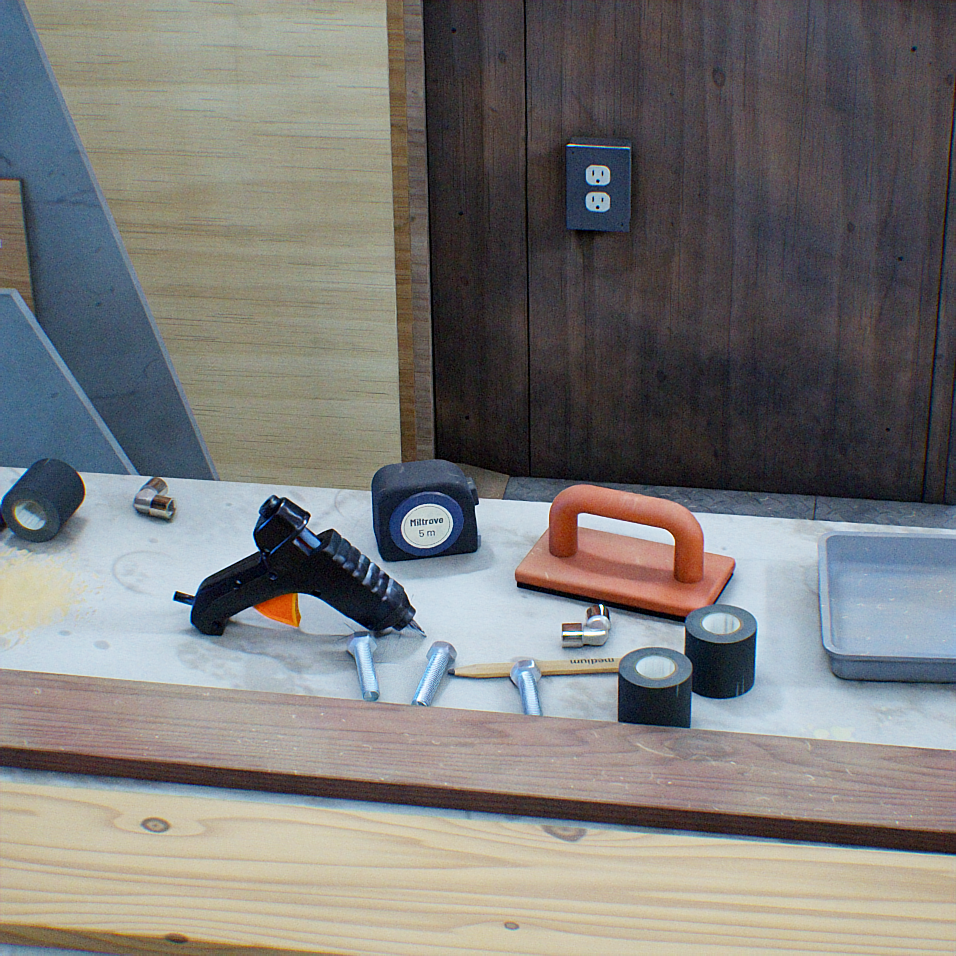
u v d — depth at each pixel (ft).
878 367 11.597
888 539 6.149
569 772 5.397
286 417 11.118
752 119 11.068
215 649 5.948
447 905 5.019
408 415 11.487
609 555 6.176
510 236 11.561
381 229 10.592
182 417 10.885
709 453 11.981
